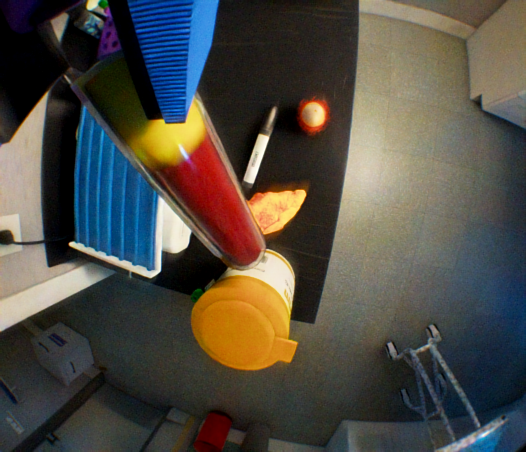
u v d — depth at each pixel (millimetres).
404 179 1110
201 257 419
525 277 969
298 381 1458
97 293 1764
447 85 955
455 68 919
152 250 304
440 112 997
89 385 1787
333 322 1327
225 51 347
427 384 752
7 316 302
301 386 1460
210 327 243
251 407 1603
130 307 1686
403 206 1134
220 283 258
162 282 450
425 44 938
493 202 990
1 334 1830
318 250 369
